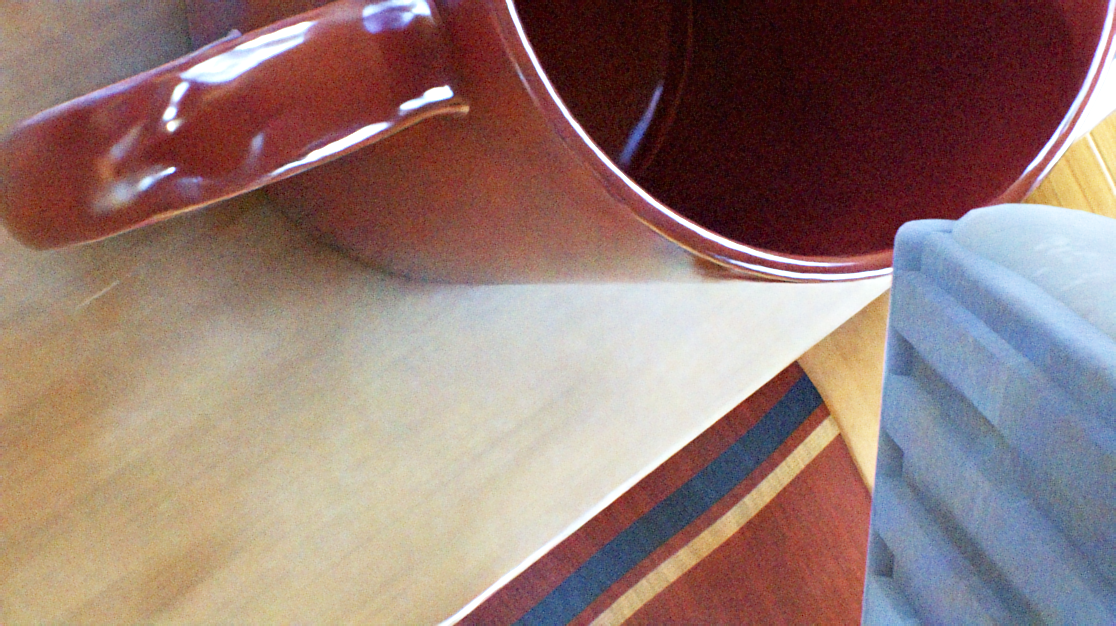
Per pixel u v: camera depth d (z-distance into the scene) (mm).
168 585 274
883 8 261
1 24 264
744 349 314
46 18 266
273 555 281
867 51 262
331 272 284
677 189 288
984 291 77
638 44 301
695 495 1167
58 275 267
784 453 1189
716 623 1174
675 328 309
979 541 74
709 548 1172
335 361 284
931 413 82
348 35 195
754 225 253
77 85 268
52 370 267
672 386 308
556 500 300
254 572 280
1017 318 73
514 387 297
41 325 266
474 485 294
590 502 302
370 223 257
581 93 297
